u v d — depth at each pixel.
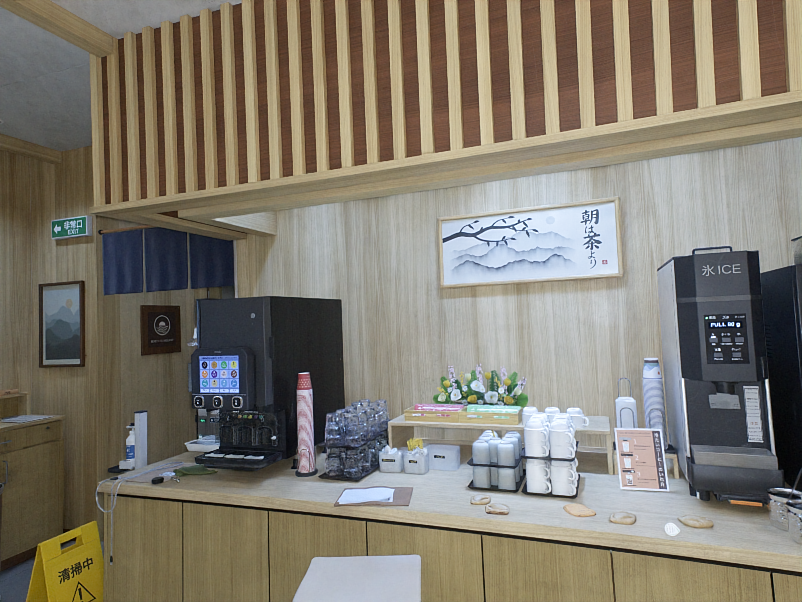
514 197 2.874
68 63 2.843
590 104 1.774
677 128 1.736
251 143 2.279
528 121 1.875
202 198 2.393
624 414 2.319
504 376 2.760
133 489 2.436
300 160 2.186
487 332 2.905
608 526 1.745
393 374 3.102
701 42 1.663
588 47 1.783
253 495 2.201
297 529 2.150
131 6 2.365
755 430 1.922
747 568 1.590
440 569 1.927
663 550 1.641
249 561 2.229
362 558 1.883
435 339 3.014
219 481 2.424
